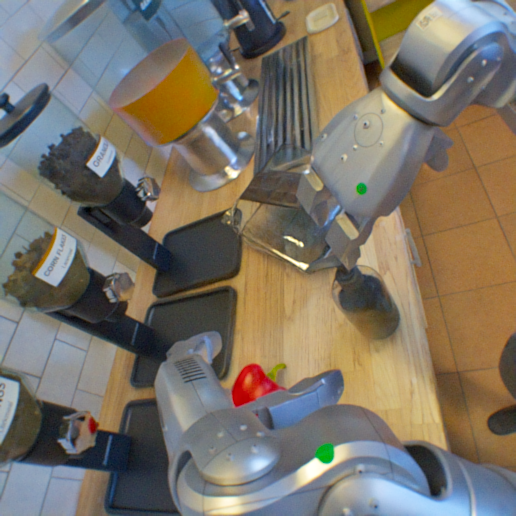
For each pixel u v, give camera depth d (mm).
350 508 130
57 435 425
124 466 594
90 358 727
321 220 372
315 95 923
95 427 431
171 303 758
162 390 225
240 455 147
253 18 1143
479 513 137
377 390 485
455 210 1572
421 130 240
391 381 482
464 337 1290
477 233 1469
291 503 135
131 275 885
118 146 958
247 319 655
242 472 140
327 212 362
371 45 2391
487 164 1612
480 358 1229
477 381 1197
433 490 159
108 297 522
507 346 652
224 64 1011
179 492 145
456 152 1730
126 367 740
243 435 159
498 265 1362
